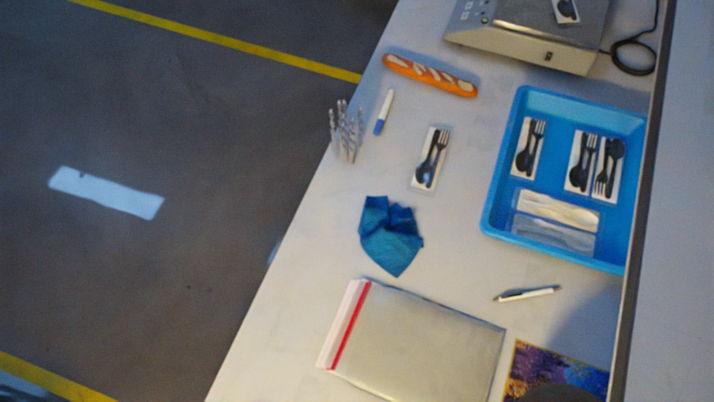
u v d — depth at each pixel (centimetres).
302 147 213.0
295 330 102.1
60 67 234.2
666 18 52.7
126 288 185.3
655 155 43.3
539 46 126.2
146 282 186.3
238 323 179.0
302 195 202.4
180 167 208.9
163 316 180.4
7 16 249.5
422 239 110.1
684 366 35.2
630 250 45.1
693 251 39.1
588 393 80.3
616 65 132.8
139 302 182.9
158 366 172.6
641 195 43.0
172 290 184.8
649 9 142.6
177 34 243.3
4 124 219.6
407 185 117.3
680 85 46.6
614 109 120.5
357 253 109.6
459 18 134.1
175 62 235.1
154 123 219.3
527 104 125.7
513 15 125.9
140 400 167.6
